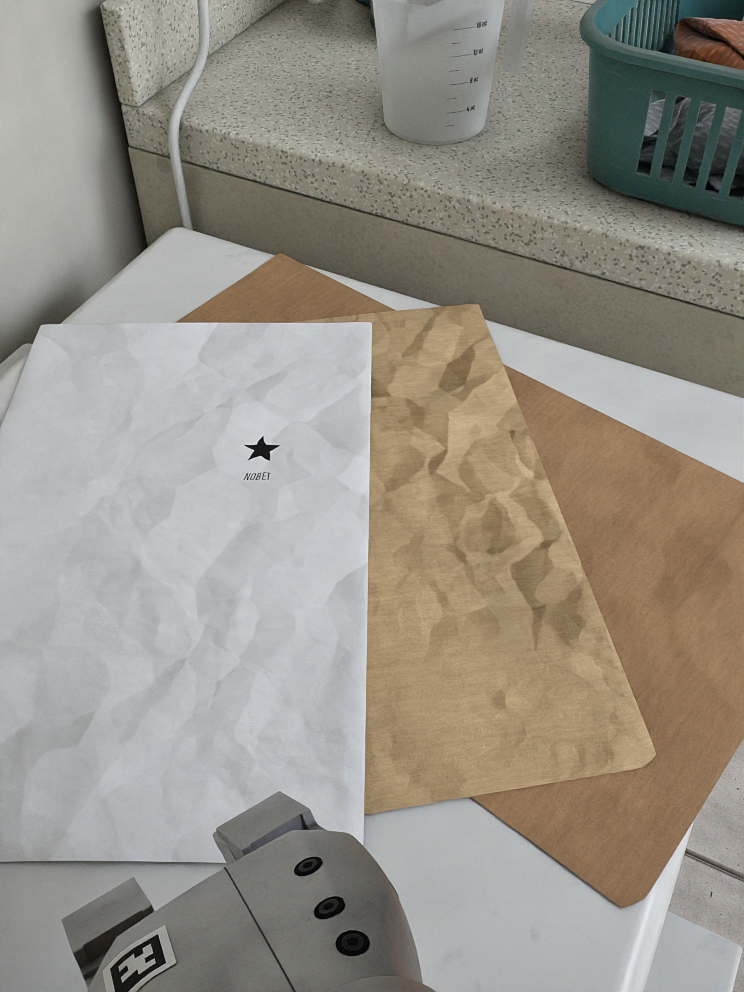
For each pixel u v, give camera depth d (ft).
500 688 1.584
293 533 1.796
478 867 1.399
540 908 1.361
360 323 2.204
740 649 1.641
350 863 0.889
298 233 2.607
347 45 2.822
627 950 1.325
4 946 1.328
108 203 2.763
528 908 1.361
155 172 2.698
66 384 2.077
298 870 0.889
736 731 1.540
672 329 2.273
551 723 1.543
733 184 2.245
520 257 2.334
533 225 2.256
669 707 1.565
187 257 2.402
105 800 1.455
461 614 1.679
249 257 2.402
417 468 1.912
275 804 1.116
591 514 1.838
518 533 1.799
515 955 1.319
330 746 1.512
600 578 1.738
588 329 2.383
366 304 2.267
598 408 2.038
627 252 2.191
